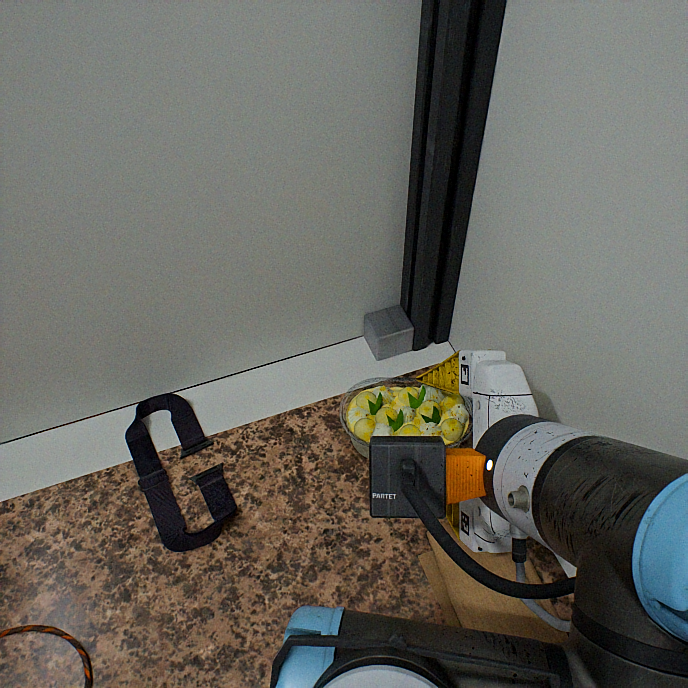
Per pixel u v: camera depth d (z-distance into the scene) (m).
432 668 0.235
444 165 0.464
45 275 0.458
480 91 0.427
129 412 0.591
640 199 0.326
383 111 0.458
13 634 0.464
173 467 0.551
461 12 0.380
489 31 0.396
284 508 0.524
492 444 0.348
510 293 0.487
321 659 0.246
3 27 0.336
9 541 0.511
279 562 0.494
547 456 0.297
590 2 0.320
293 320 0.591
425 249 0.525
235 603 0.475
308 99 0.430
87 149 0.401
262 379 0.613
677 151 0.294
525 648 0.255
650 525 0.219
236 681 0.440
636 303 0.351
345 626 0.259
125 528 0.516
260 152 0.447
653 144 0.307
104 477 0.547
